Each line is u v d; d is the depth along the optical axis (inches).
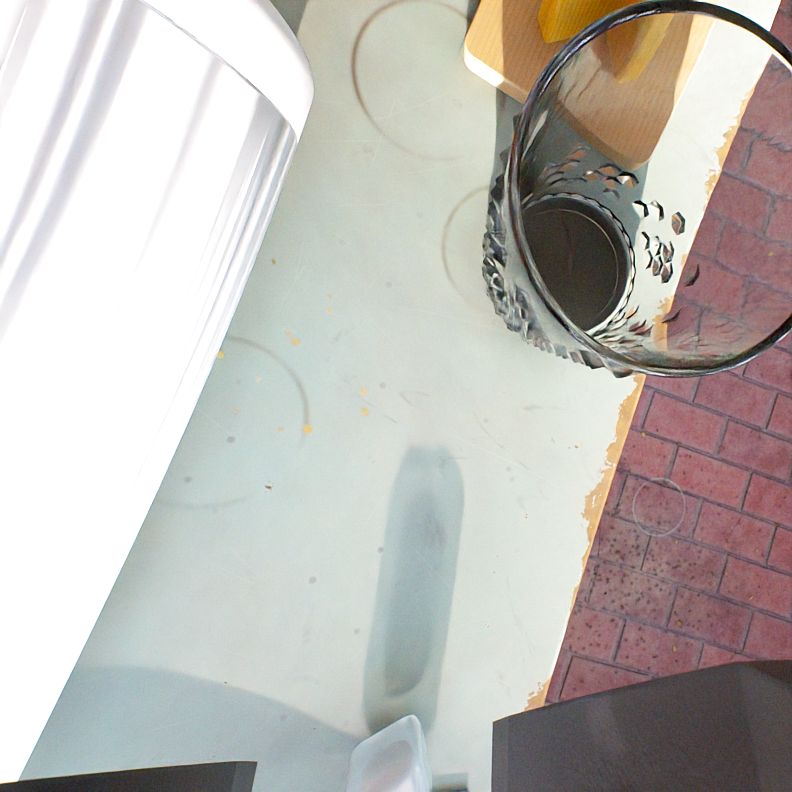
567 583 8.09
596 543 44.20
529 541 7.93
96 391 4.43
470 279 7.65
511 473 7.85
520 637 7.93
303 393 7.16
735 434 47.09
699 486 46.32
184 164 4.50
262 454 7.06
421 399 7.52
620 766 2.17
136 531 5.61
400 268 7.42
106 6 3.98
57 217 3.99
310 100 5.90
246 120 4.88
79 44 3.93
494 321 7.75
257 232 5.58
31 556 4.44
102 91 4.03
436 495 7.60
